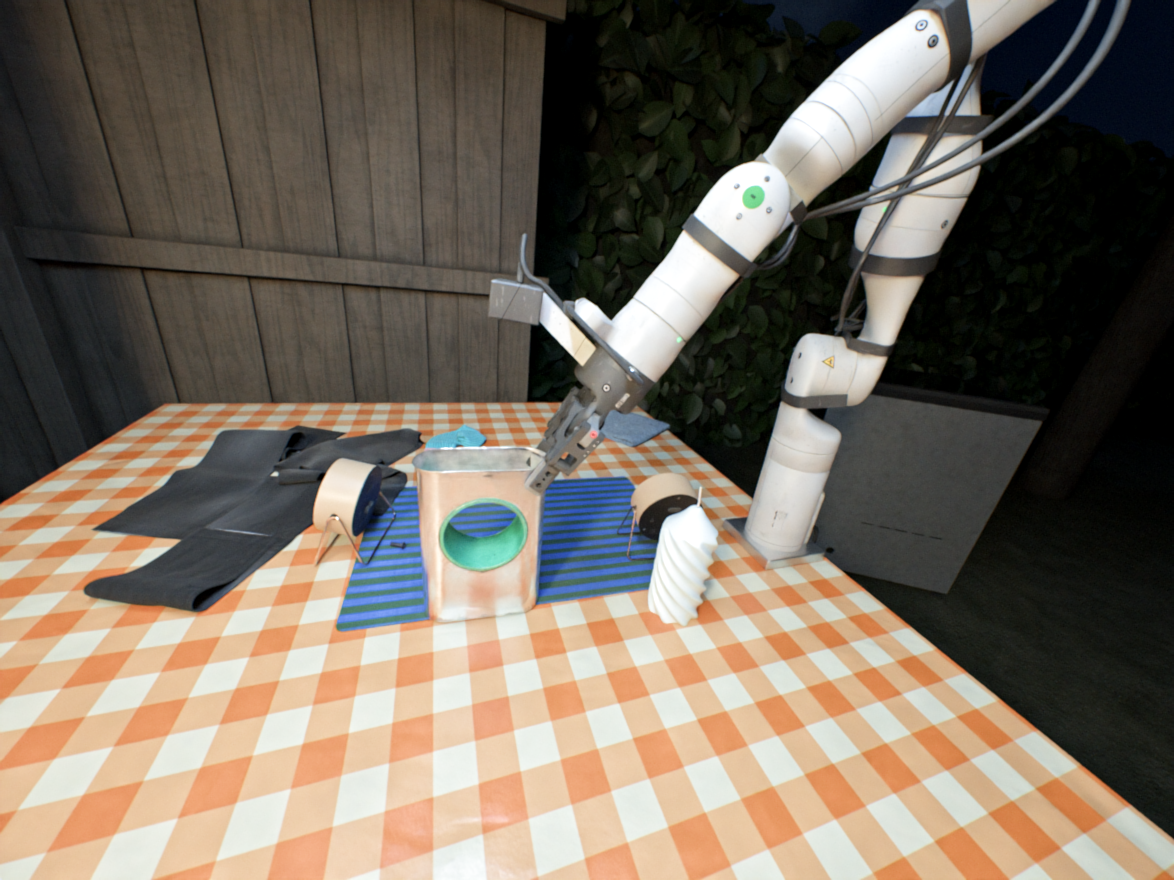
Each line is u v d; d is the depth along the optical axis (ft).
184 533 1.937
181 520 2.016
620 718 1.377
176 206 3.707
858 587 2.115
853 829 1.164
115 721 1.212
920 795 1.262
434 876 0.988
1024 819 1.233
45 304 3.618
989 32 1.090
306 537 2.014
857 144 1.178
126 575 1.625
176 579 1.637
